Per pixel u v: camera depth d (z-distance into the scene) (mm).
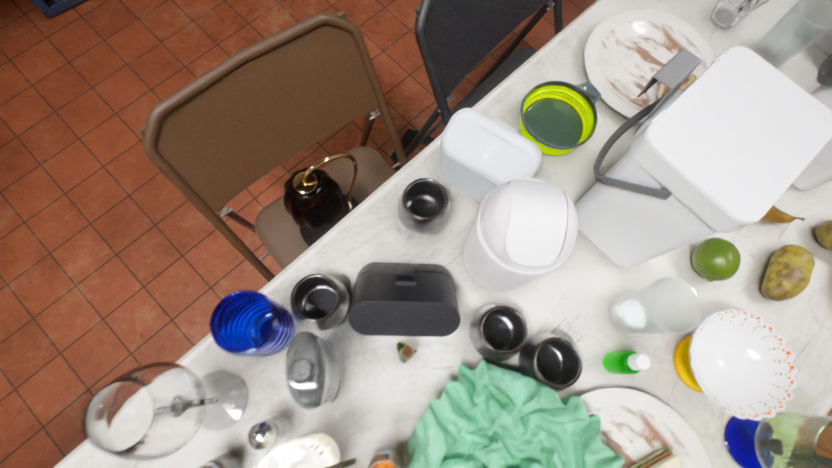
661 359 666
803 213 747
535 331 669
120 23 1664
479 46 971
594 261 705
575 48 822
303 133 892
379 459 536
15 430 1257
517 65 1168
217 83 745
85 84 1583
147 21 1672
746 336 620
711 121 483
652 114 541
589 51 795
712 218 474
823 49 849
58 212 1445
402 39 1704
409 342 655
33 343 1326
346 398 629
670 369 662
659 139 473
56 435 1259
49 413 1274
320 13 770
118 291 1382
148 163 1508
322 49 813
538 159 614
